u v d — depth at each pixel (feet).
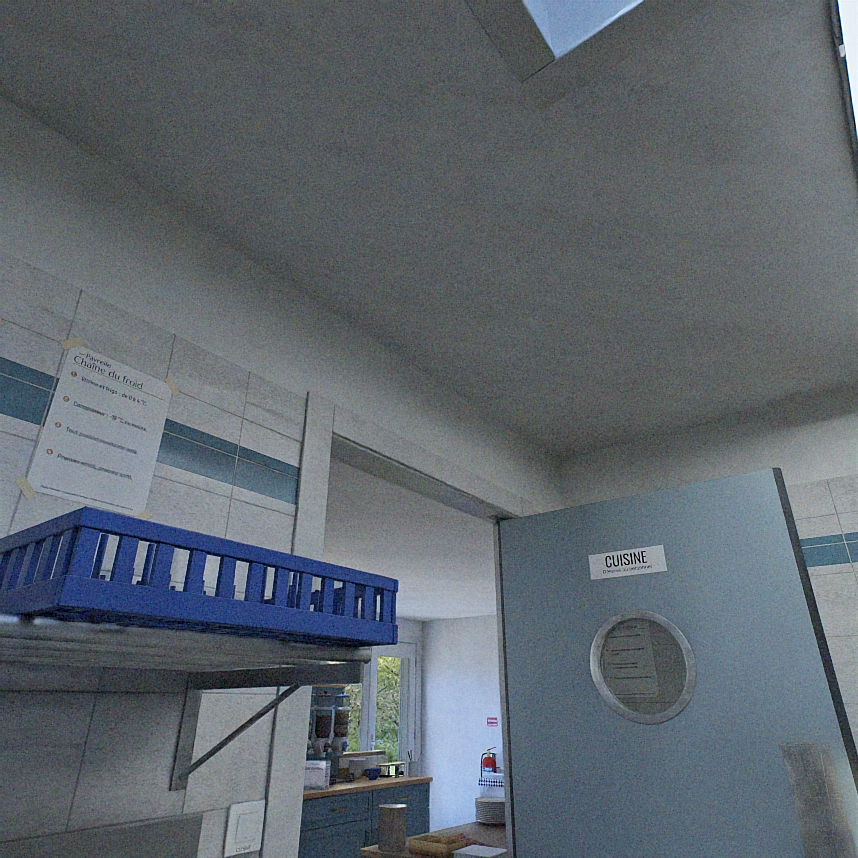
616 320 6.092
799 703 5.397
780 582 5.781
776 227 4.935
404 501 11.411
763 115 4.018
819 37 3.570
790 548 5.824
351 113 3.992
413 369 6.853
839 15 3.293
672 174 4.444
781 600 5.729
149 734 3.627
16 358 3.570
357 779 15.853
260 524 4.635
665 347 6.546
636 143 4.203
